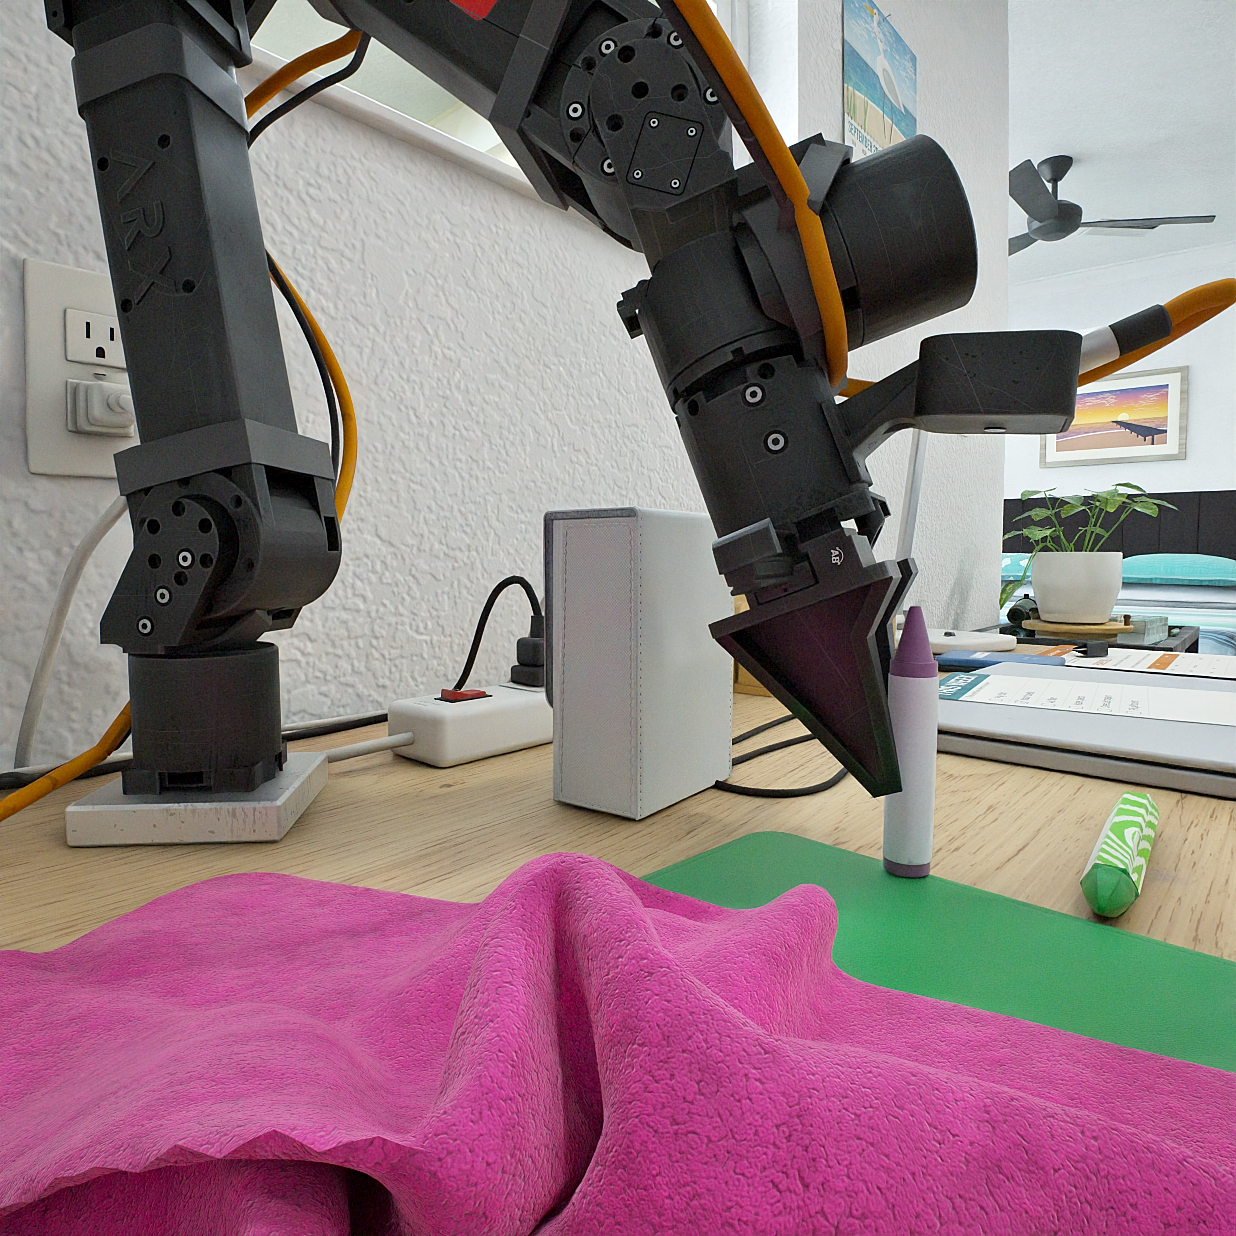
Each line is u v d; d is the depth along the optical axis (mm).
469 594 640
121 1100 116
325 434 539
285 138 505
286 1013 164
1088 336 236
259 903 249
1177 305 225
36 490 414
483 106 306
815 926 191
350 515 557
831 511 261
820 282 248
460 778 404
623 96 256
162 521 296
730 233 266
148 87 299
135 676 315
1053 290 4569
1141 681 601
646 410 798
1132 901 239
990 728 436
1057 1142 90
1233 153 3059
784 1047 97
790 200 247
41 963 203
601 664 340
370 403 564
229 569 304
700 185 254
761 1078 93
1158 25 2317
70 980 197
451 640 629
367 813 347
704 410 270
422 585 605
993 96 1615
